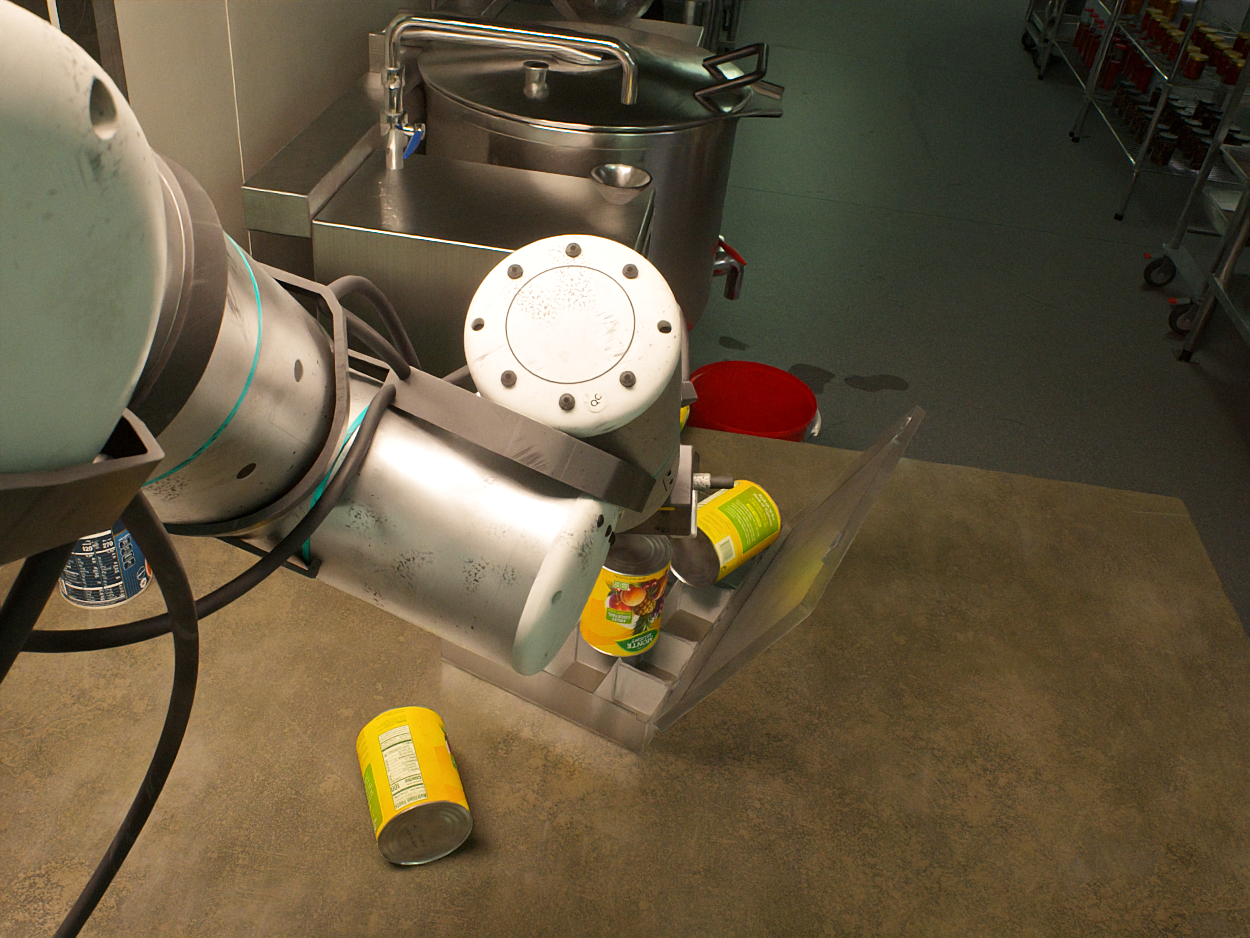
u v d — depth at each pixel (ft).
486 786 3.194
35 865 2.868
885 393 10.138
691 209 6.265
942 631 3.886
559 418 1.598
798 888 3.019
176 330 1.017
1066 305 11.939
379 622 3.677
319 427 1.391
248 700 3.366
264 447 1.281
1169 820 3.314
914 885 3.058
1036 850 3.186
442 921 2.848
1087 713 3.634
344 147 5.383
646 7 7.576
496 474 1.639
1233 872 3.185
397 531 1.618
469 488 1.621
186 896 2.838
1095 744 3.529
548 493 1.628
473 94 5.853
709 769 3.314
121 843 1.323
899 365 10.573
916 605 3.982
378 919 2.837
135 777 3.110
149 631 1.270
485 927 2.846
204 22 5.104
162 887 2.852
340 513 1.636
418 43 6.745
